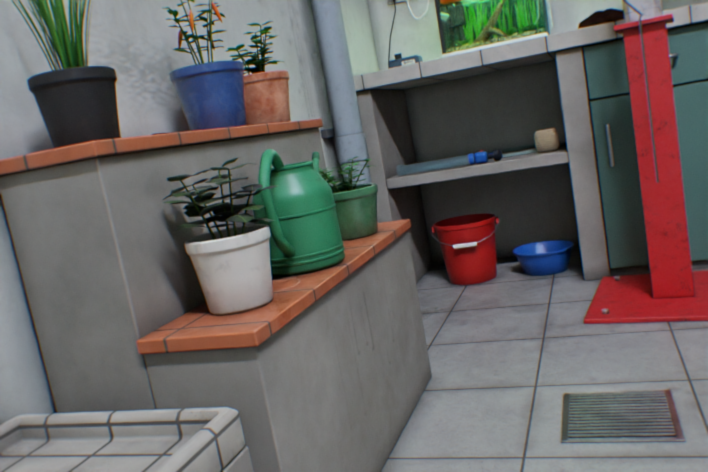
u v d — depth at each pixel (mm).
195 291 1009
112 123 932
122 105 1182
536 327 1797
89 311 893
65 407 940
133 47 1231
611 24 1969
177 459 663
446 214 2748
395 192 2395
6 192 896
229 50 1423
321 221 1106
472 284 2366
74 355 916
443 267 2717
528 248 2456
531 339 1713
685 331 1583
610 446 1135
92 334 899
